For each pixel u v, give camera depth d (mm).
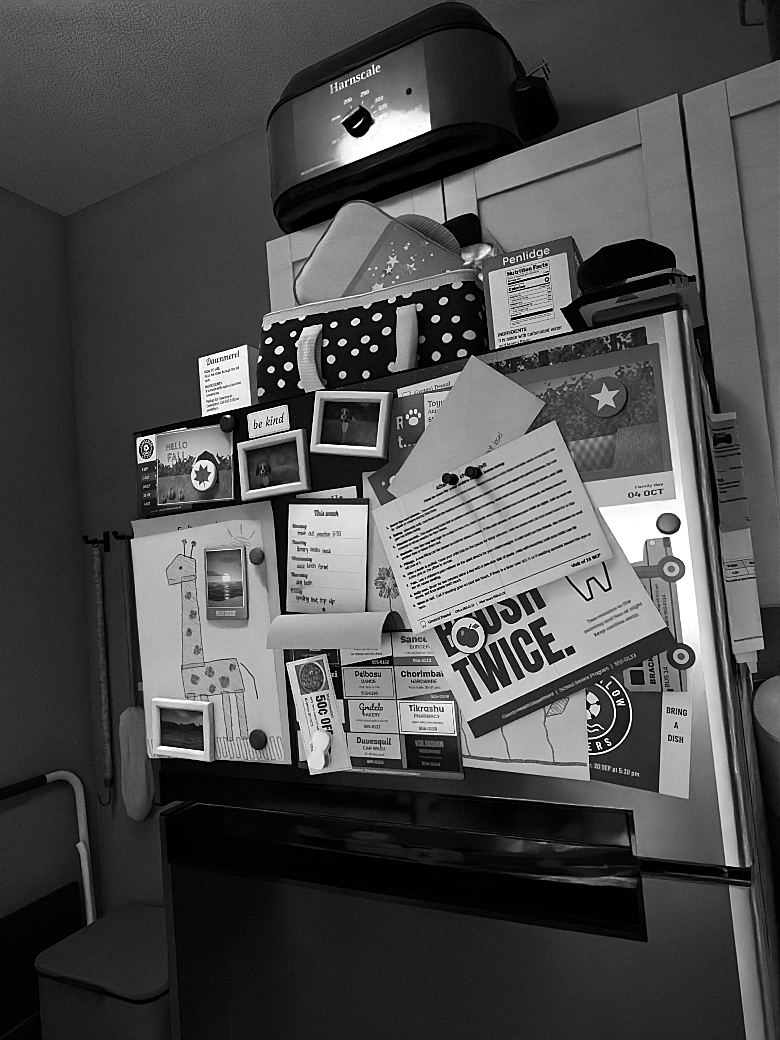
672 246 1018
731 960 586
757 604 658
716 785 589
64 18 1407
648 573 617
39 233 2054
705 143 1001
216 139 1831
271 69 1597
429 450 717
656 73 1345
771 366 964
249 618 823
